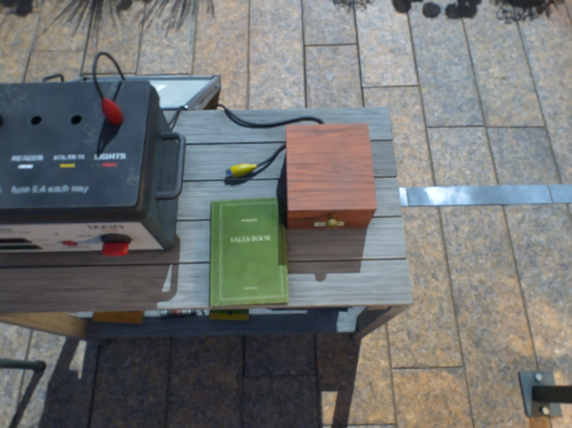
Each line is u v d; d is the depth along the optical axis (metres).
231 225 0.835
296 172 0.783
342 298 0.798
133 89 0.687
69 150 0.647
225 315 1.196
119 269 0.820
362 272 0.816
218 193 0.877
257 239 0.825
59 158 0.642
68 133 0.658
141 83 0.691
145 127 0.663
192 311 1.207
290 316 1.208
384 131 0.927
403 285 0.806
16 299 0.801
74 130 0.660
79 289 0.807
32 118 0.670
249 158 0.906
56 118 0.668
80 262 0.826
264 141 0.920
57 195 0.620
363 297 0.799
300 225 0.825
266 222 0.837
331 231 0.846
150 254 0.831
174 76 1.659
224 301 0.782
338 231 0.846
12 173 0.634
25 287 0.809
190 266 0.822
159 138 0.736
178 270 0.819
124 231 0.710
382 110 0.947
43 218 0.645
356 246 0.835
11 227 0.682
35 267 0.824
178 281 0.811
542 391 1.234
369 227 0.849
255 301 0.782
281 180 0.887
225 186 0.882
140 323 1.193
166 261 0.826
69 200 0.617
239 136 0.925
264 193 0.876
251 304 0.793
